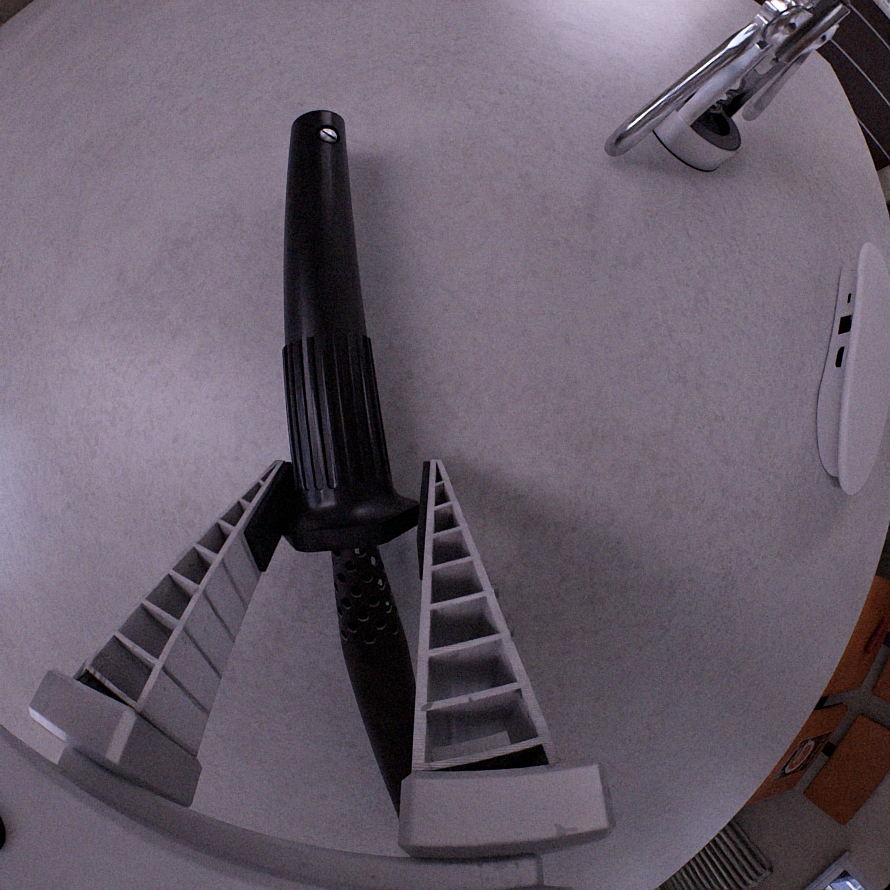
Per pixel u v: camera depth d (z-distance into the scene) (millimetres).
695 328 128
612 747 135
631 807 140
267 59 111
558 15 117
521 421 125
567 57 119
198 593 64
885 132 636
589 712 133
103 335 115
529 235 123
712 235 127
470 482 125
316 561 124
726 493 132
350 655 101
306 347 91
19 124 95
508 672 55
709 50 123
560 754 133
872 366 113
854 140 133
